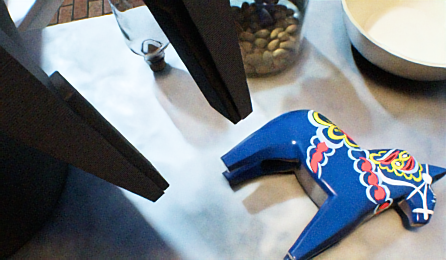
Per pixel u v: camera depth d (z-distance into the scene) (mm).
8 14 199
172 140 301
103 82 332
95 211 280
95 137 60
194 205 276
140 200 281
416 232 255
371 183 237
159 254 263
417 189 241
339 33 335
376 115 296
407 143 284
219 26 62
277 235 262
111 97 324
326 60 323
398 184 241
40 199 258
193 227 269
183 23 61
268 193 276
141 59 339
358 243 255
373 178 240
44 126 53
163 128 306
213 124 304
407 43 319
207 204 276
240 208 273
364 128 292
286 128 259
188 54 68
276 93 312
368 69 316
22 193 235
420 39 320
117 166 67
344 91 308
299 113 265
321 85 312
